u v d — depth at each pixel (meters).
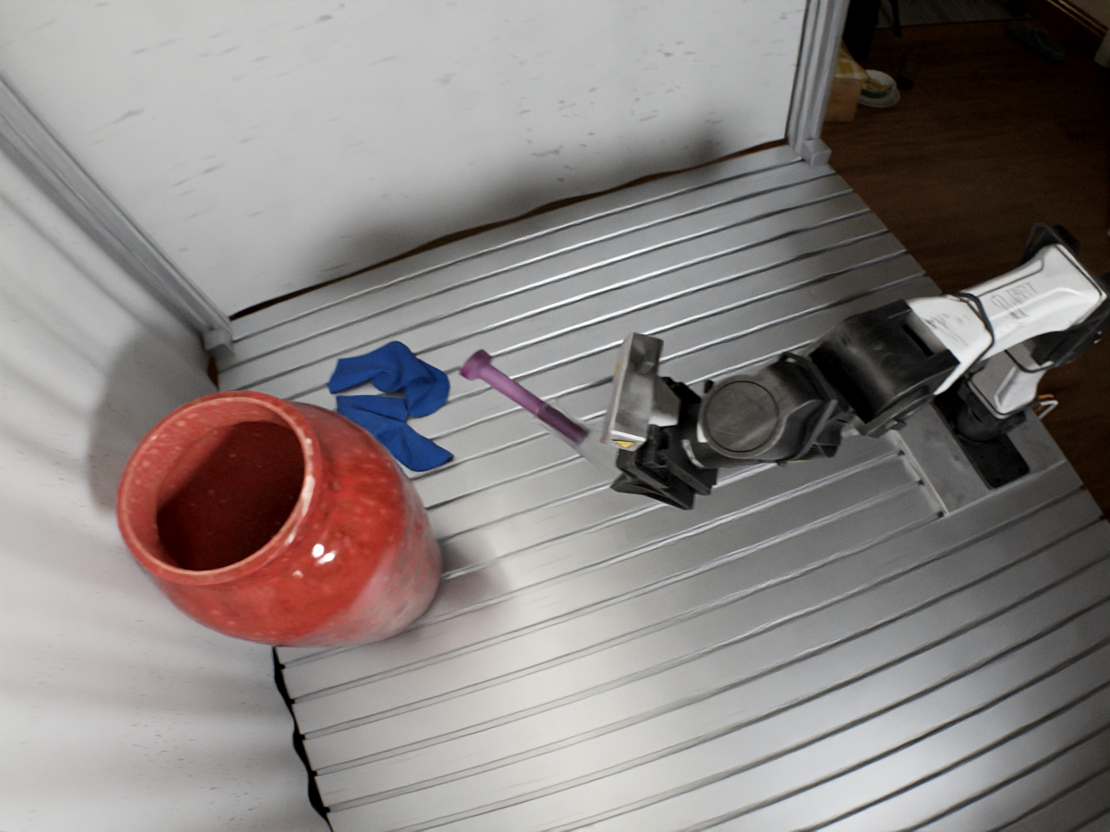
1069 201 1.977
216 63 0.753
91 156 0.794
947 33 2.422
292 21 0.738
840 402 0.456
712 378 1.025
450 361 1.074
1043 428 0.899
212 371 1.572
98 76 0.702
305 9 0.729
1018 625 0.802
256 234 1.032
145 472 0.606
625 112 1.049
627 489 0.627
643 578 0.894
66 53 0.658
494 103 0.956
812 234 1.110
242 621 0.586
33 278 0.688
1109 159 2.047
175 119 0.801
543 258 1.151
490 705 0.842
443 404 1.052
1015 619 0.806
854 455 0.934
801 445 0.457
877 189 2.065
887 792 0.737
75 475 0.634
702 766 0.780
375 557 0.620
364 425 1.012
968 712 0.774
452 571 0.927
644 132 1.107
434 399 1.041
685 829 0.758
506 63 0.901
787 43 1.006
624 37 0.913
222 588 0.565
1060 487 0.874
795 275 1.076
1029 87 2.241
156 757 0.569
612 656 0.854
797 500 0.916
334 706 0.859
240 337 1.148
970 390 0.798
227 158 0.888
